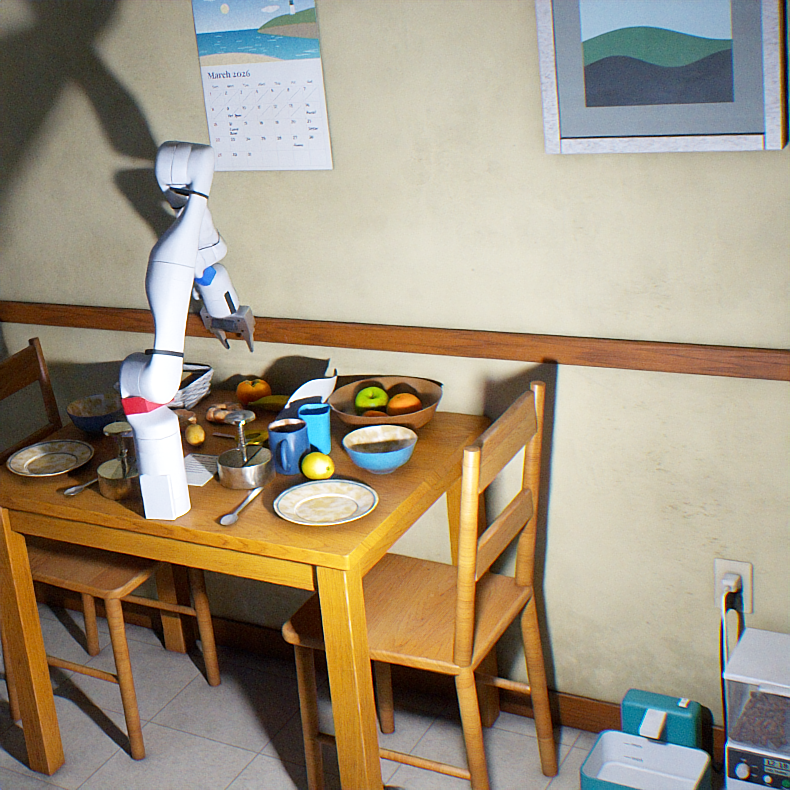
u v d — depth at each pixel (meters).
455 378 2.986
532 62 2.672
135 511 2.792
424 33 2.790
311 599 2.901
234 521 2.665
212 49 3.102
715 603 2.773
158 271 2.656
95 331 3.586
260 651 3.559
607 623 2.939
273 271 3.191
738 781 2.621
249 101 3.085
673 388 2.696
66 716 3.442
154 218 3.356
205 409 3.270
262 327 3.239
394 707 3.250
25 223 3.620
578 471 2.874
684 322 2.644
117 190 3.399
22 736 3.389
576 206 2.706
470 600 2.525
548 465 2.913
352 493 2.683
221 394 3.348
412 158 2.890
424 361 3.020
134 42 3.233
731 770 2.620
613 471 2.826
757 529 2.677
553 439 2.887
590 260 2.721
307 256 3.122
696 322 2.629
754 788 2.605
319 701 3.325
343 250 3.060
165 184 2.695
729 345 2.604
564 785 2.880
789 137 2.428
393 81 2.863
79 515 2.854
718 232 2.554
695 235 2.581
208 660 3.442
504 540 2.630
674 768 2.818
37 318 3.677
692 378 2.667
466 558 2.495
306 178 3.062
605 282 2.716
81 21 3.308
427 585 2.877
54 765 3.220
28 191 3.580
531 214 2.768
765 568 2.690
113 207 3.423
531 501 2.733
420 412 2.859
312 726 2.844
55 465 3.079
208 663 3.445
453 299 2.931
